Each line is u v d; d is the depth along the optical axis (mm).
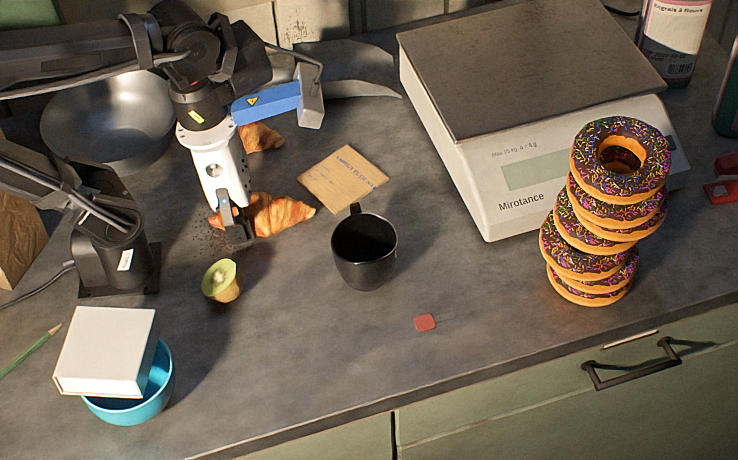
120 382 996
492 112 1226
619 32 1321
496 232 1194
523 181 1201
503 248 1212
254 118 1113
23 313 1175
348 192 1280
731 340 1320
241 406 1077
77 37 947
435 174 1302
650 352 1269
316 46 1421
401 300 1165
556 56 1293
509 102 1237
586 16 1347
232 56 1052
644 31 1341
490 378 1119
